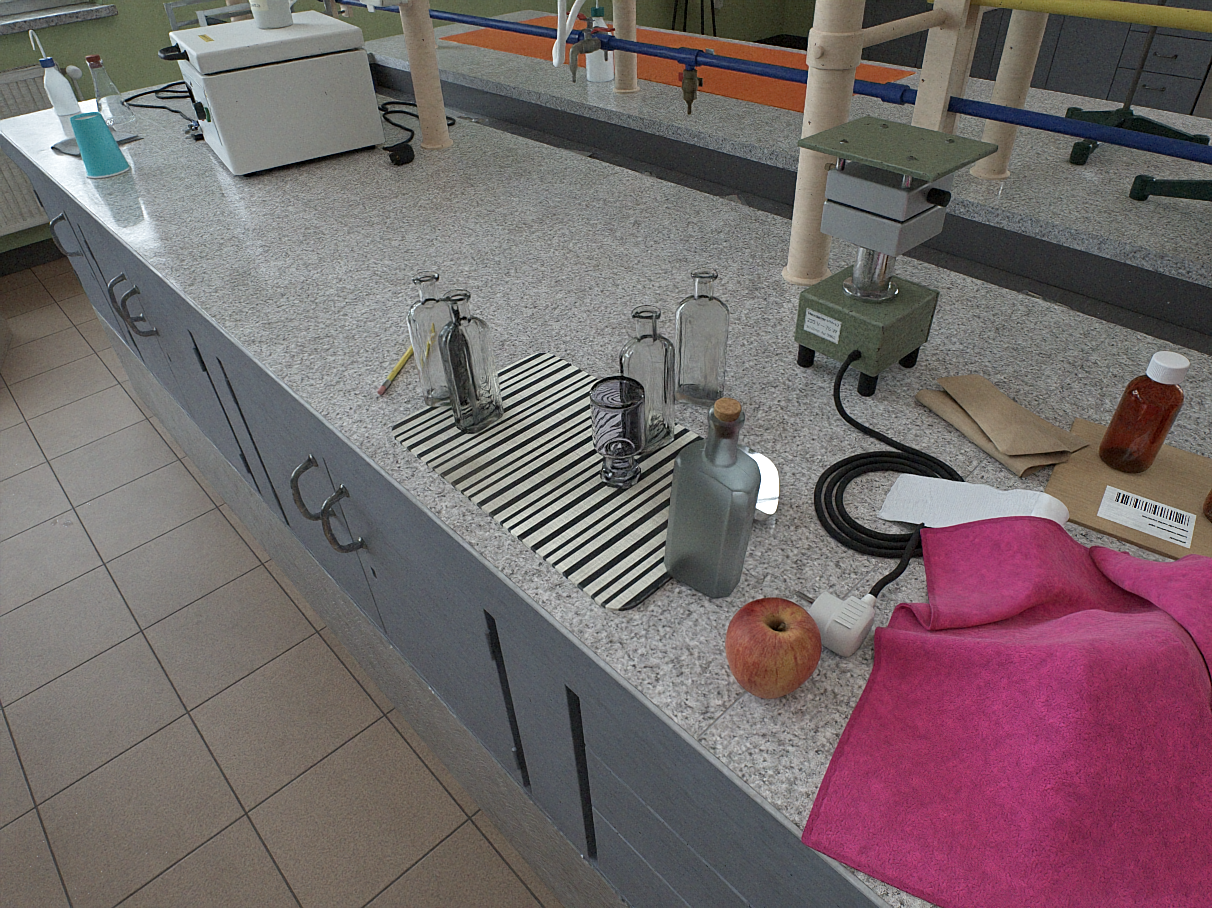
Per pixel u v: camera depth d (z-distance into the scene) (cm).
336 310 105.6
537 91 195.2
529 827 116.5
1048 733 47.9
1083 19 420.5
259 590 183.6
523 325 100.0
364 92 154.2
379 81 249.0
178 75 348.7
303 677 163.6
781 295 103.7
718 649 59.2
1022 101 127.2
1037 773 47.4
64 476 221.1
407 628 113.8
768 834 51.0
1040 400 82.8
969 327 95.4
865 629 57.4
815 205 99.0
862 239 76.5
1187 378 85.0
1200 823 44.9
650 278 109.2
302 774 146.1
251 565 190.2
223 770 147.3
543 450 78.8
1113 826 45.1
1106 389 84.0
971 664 52.8
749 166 157.6
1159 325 113.4
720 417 52.4
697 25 557.0
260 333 101.4
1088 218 120.5
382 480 78.7
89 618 178.5
